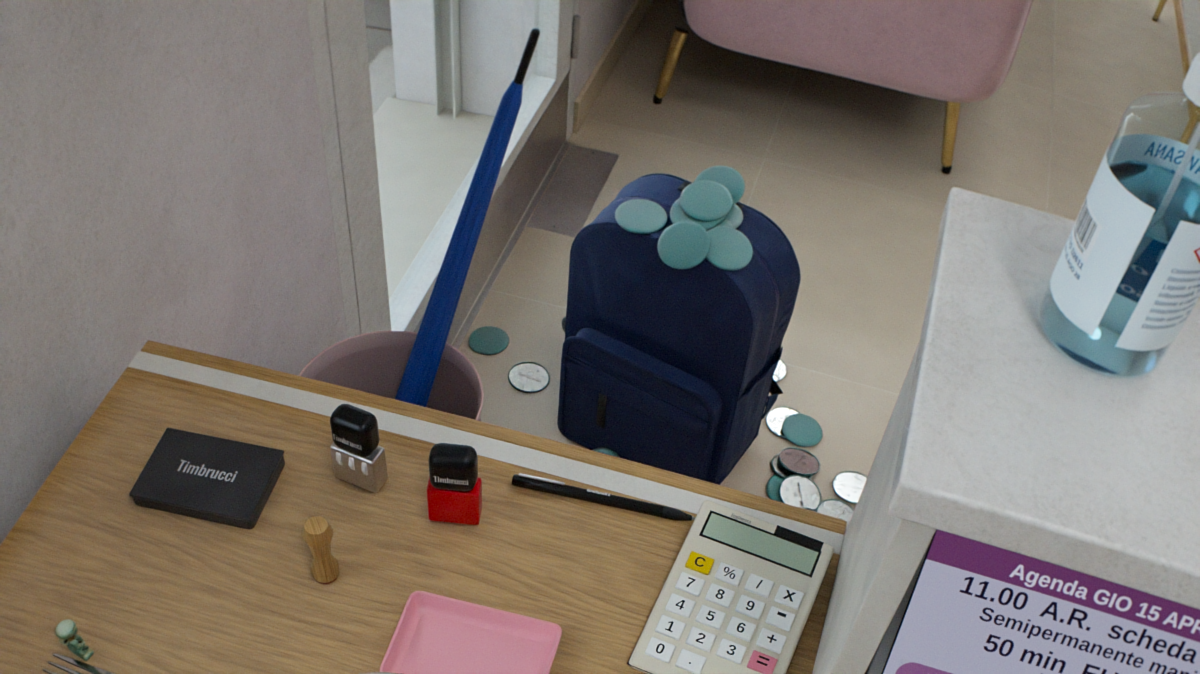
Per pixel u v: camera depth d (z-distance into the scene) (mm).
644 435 1803
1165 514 516
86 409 1014
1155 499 520
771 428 1946
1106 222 503
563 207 2251
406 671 809
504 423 1951
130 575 854
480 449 918
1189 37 2475
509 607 841
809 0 2085
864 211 2270
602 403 1799
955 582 693
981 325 578
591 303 1699
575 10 2118
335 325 1506
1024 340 574
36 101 808
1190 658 669
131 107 925
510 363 2024
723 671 803
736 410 1705
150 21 905
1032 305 588
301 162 1261
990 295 591
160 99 961
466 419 934
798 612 820
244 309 1247
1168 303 513
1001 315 583
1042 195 2326
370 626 832
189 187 1058
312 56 1199
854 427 1958
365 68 1336
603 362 1738
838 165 2350
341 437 846
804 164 2348
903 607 710
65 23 805
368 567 858
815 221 2247
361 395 947
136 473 904
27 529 876
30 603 840
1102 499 520
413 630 826
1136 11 2813
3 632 827
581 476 904
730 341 1598
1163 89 2597
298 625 832
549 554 865
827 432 1950
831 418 1967
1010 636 698
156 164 992
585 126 2403
